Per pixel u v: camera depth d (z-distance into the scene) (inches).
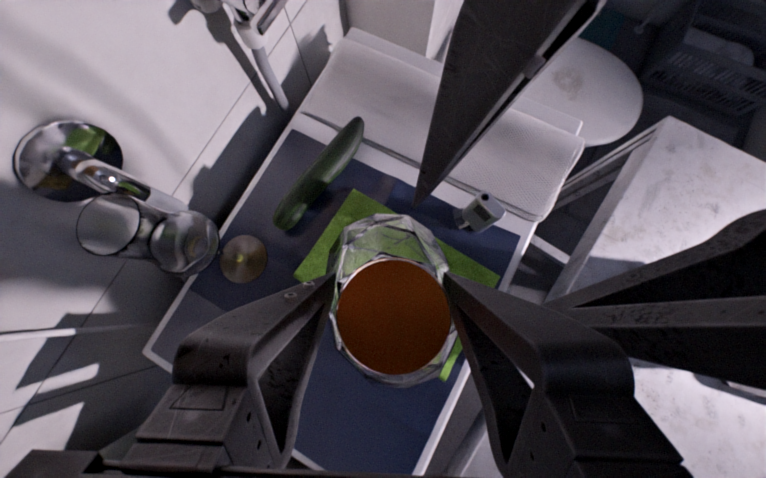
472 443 16.64
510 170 16.44
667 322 2.76
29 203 10.02
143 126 12.26
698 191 18.03
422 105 17.11
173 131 13.61
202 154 15.79
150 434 2.39
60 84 9.30
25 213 10.06
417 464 13.87
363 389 14.64
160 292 17.93
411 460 13.89
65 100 9.59
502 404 3.64
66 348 13.99
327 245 16.08
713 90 50.29
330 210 16.66
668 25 52.69
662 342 2.83
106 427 19.38
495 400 3.68
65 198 10.72
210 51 13.38
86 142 10.48
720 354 2.53
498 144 16.55
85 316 14.04
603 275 17.33
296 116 18.07
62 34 8.81
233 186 19.42
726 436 15.34
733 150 18.43
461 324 4.65
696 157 18.47
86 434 17.98
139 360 19.18
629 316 3.10
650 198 18.10
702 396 15.77
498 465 3.57
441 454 43.13
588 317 3.47
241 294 15.96
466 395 44.55
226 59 14.34
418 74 17.30
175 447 2.32
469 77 2.71
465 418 43.92
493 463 15.67
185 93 13.25
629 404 2.44
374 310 4.80
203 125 14.96
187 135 14.39
